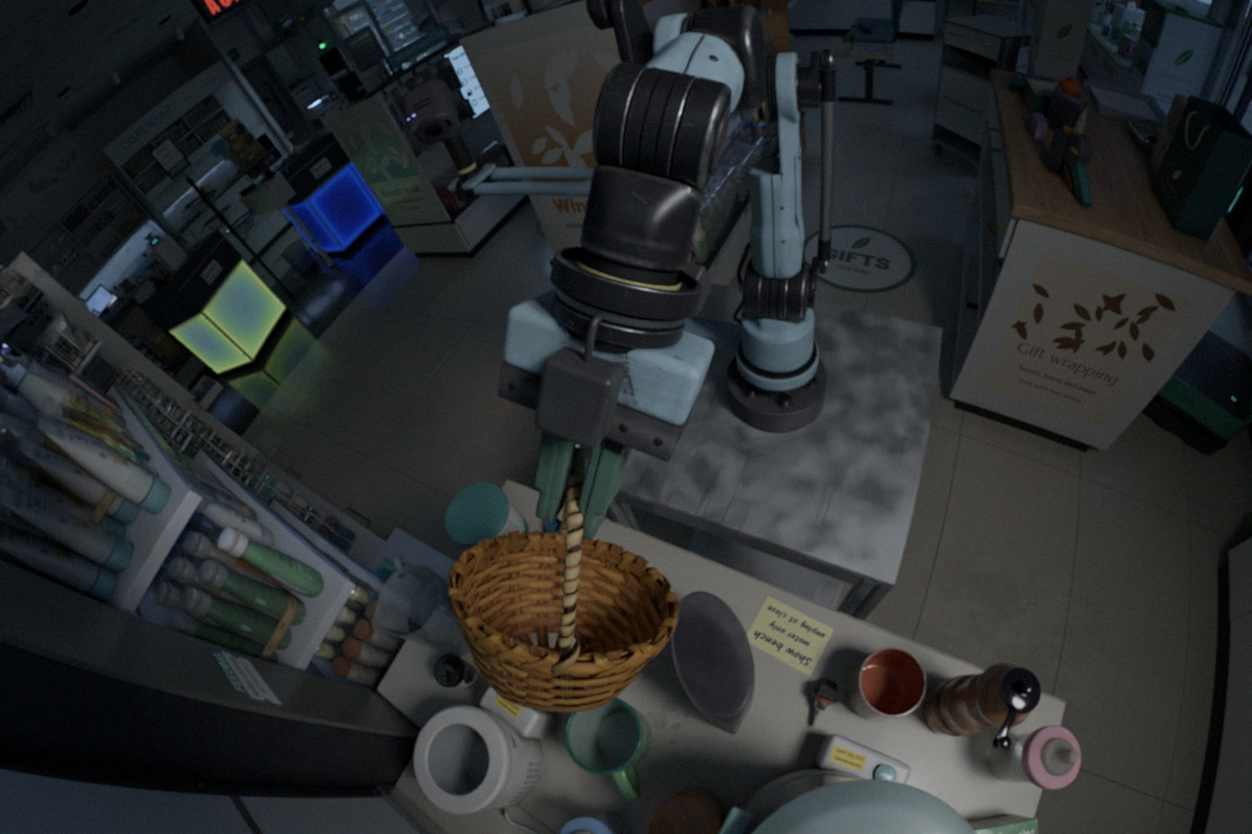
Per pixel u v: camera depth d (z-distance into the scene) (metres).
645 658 0.330
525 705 0.359
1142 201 0.704
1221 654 0.782
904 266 1.930
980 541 1.304
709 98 0.140
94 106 3.268
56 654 0.244
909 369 0.673
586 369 0.197
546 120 1.466
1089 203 0.741
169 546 0.434
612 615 0.461
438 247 3.143
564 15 1.074
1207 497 0.997
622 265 0.186
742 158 1.905
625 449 0.246
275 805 0.426
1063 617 1.094
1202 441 1.013
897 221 2.090
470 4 3.756
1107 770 0.848
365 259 3.790
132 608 0.409
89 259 3.894
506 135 1.601
